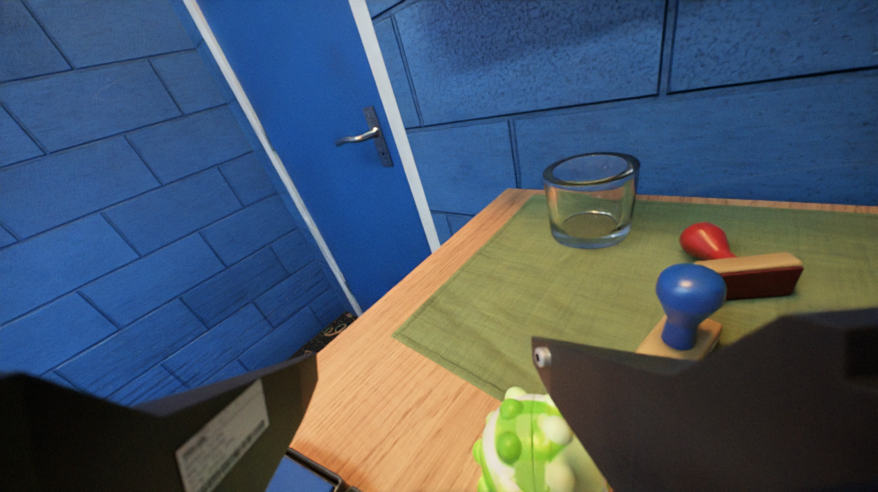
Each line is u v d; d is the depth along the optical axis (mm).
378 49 582
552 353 91
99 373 1101
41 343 985
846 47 253
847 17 245
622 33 343
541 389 209
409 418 218
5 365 936
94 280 1052
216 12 927
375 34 569
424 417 216
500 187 578
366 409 234
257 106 1108
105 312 1086
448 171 643
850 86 263
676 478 54
